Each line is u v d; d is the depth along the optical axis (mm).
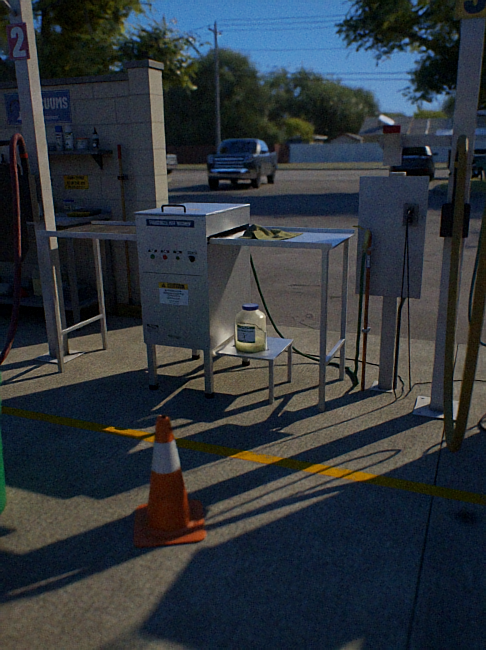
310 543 2148
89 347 4372
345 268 3465
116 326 4894
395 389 3516
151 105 4522
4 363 4063
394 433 2971
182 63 21374
